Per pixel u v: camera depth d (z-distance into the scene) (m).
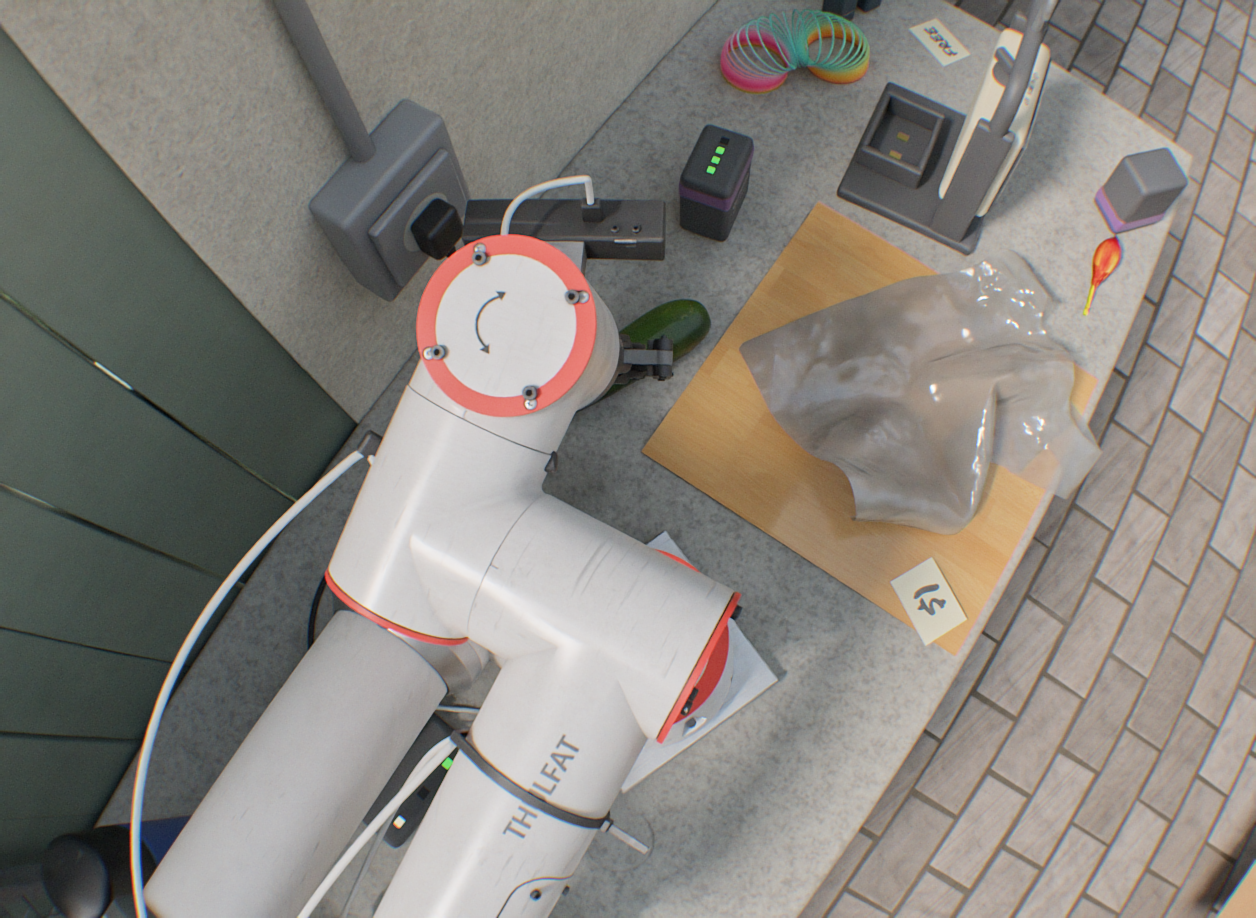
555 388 0.395
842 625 0.787
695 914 0.722
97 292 0.467
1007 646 1.549
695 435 0.835
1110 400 1.667
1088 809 1.456
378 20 0.538
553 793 0.387
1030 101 0.720
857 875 1.451
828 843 0.735
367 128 0.604
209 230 0.521
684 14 0.937
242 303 0.602
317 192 0.599
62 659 0.613
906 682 0.770
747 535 0.812
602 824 0.408
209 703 0.784
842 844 0.734
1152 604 1.553
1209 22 1.957
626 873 0.735
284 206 0.576
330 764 0.510
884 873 1.449
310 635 0.793
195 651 0.805
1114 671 1.524
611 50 0.850
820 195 0.903
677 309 0.815
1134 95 1.874
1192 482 1.613
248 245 0.565
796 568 0.802
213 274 0.559
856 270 0.875
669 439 0.835
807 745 0.760
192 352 0.584
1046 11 0.591
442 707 0.771
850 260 0.878
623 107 0.940
